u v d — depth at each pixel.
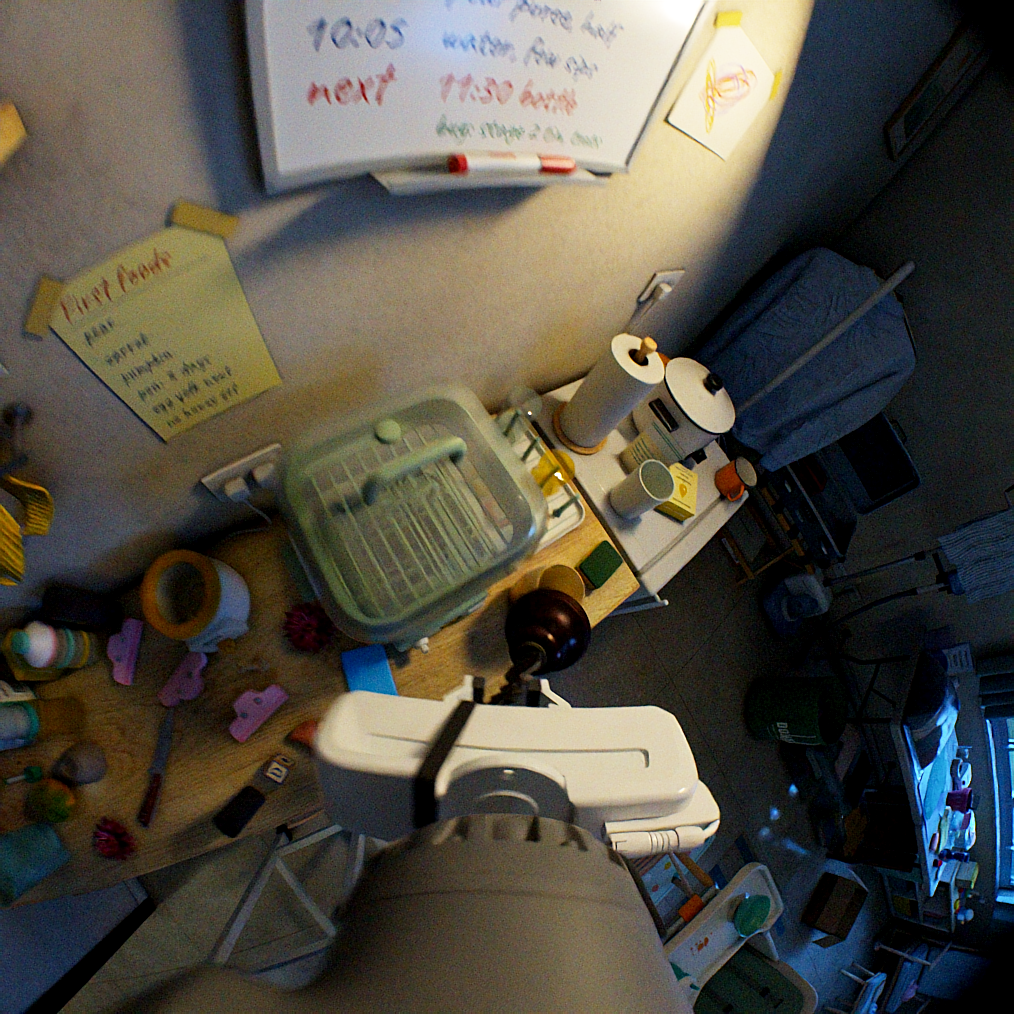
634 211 0.412
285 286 0.286
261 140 0.159
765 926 0.456
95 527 0.368
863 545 1.387
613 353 0.575
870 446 1.174
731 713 1.446
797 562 1.412
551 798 0.135
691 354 1.342
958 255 0.541
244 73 0.122
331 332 0.367
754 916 0.462
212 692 0.491
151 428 0.319
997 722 0.647
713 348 1.110
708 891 0.669
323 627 0.539
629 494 0.683
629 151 0.296
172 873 0.818
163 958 0.619
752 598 1.712
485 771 0.137
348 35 0.123
